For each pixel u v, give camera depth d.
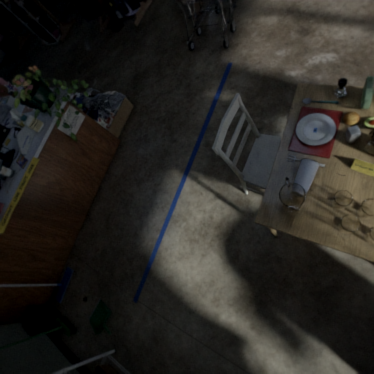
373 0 2.115
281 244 1.781
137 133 2.907
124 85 3.393
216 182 2.207
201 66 2.825
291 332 1.555
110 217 2.636
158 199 2.430
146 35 3.622
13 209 2.048
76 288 2.511
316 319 1.518
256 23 2.680
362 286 1.468
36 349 2.092
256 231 1.898
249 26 2.712
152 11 3.817
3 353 1.878
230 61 2.648
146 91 3.117
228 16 2.688
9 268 2.151
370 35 2.014
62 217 2.530
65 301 2.518
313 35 2.281
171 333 1.908
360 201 1.020
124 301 2.201
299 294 1.614
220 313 1.800
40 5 4.567
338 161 1.118
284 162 1.238
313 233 1.064
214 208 2.128
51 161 2.277
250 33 2.666
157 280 2.129
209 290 1.899
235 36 2.754
